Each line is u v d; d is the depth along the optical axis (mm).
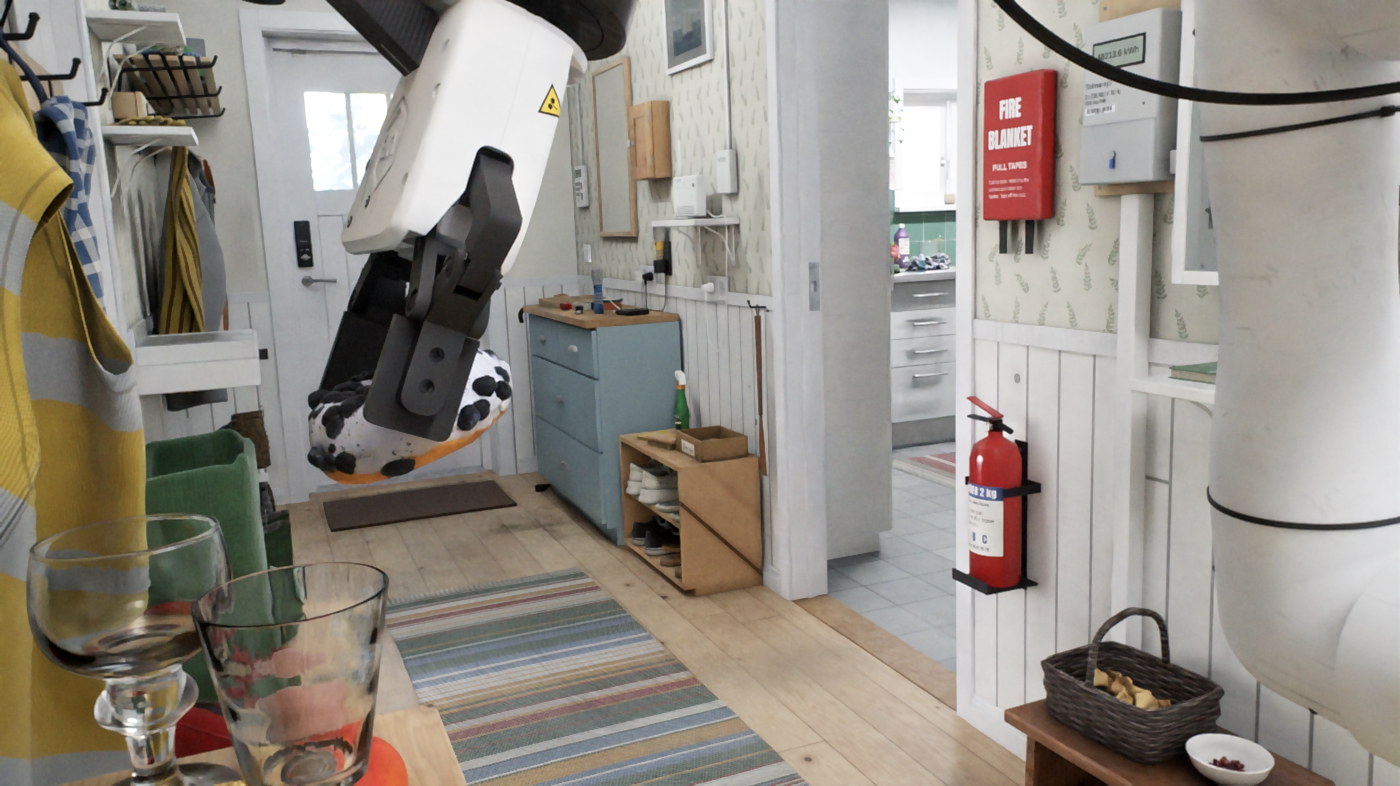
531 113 393
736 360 3582
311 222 4923
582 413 4073
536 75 394
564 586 3561
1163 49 1758
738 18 3324
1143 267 1889
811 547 3348
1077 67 2020
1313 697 658
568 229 5185
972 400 2280
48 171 766
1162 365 1898
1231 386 673
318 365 5016
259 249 4653
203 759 672
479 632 3187
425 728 699
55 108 968
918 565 3657
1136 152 1806
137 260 3271
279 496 4804
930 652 2934
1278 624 668
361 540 4209
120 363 836
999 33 2213
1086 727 1782
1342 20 552
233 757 672
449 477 5216
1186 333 1843
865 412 3733
